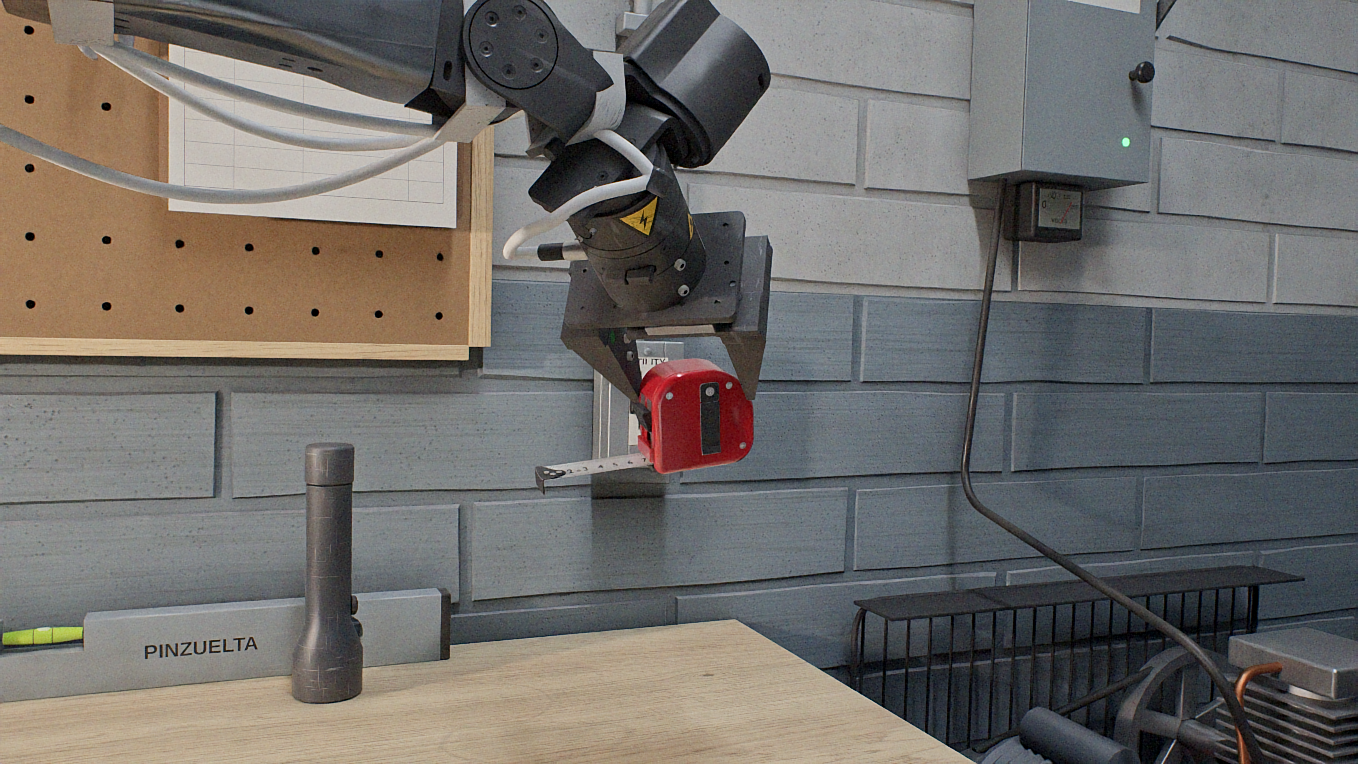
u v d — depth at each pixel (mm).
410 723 773
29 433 830
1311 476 1405
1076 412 1241
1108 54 1114
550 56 500
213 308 854
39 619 839
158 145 832
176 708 791
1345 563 1441
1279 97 1345
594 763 711
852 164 1104
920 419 1156
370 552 936
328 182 532
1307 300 1382
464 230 928
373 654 896
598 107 515
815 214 1091
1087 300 1242
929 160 1141
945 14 1139
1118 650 1288
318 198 849
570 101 506
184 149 809
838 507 1121
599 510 1017
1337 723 1019
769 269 640
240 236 858
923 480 1166
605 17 992
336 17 459
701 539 1061
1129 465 1278
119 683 822
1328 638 1117
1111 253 1249
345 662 813
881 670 1159
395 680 865
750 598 1087
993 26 1122
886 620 1109
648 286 583
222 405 886
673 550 1050
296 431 907
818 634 1121
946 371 1166
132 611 837
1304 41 1353
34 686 800
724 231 620
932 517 1171
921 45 1130
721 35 549
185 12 437
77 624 850
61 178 807
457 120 512
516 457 983
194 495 878
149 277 834
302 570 915
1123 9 1118
